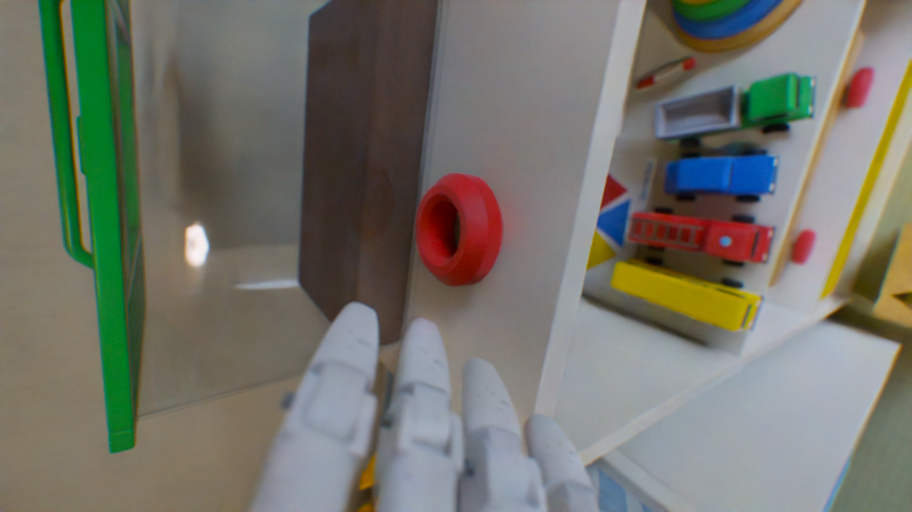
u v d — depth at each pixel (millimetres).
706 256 367
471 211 161
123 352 146
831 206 505
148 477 363
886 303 586
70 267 291
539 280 159
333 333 87
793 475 268
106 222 133
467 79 192
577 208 143
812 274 522
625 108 421
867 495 698
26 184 266
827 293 546
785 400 372
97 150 127
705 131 334
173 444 368
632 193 416
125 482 352
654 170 397
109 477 343
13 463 301
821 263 515
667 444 282
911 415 654
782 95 285
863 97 458
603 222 445
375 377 491
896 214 660
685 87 377
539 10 154
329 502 56
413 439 76
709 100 339
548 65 152
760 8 304
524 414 168
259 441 420
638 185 411
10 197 263
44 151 267
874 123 472
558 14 147
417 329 108
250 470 422
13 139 257
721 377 325
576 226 145
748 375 415
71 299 296
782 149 320
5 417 292
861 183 483
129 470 351
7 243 268
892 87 460
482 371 108
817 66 301
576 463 94
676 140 372
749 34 325
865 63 477
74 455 324
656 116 363
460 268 168
